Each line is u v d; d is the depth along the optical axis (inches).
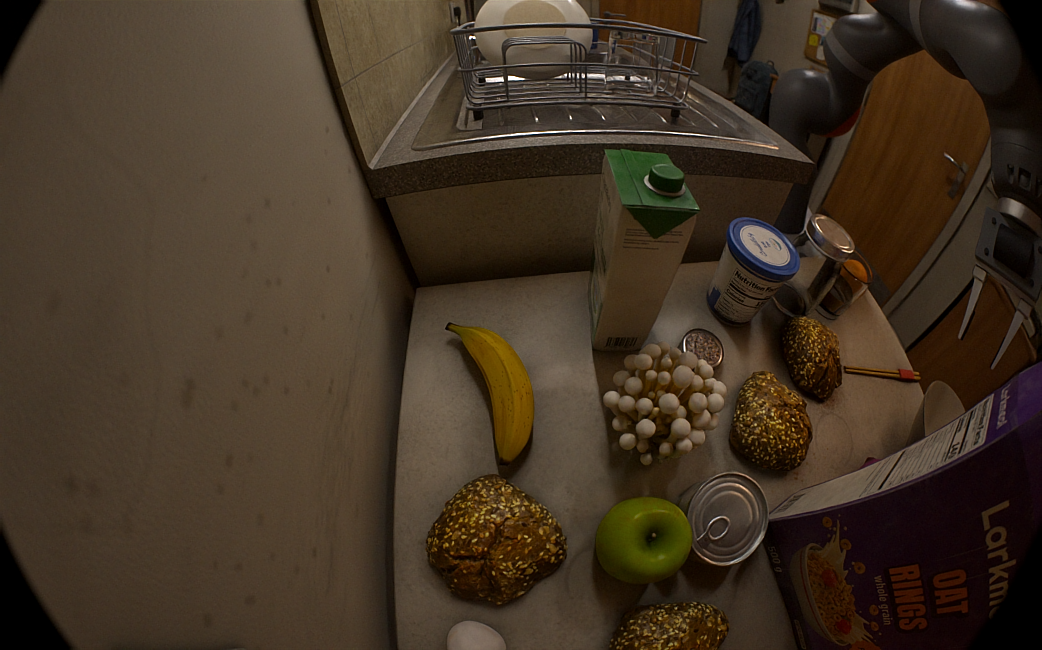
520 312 15.36
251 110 5.31
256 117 5.56
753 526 7.32
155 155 2.82
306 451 7.12
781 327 13.18
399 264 16.68
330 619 5.15
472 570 7.55
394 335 15.12
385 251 14.82
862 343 12.12
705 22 64.64
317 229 9.00
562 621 7.20
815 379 10.58
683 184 8.49
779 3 43.39
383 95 13.31
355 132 10.76
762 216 15.42
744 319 13.24
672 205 7.81
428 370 13.68
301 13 6.08
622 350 13.61
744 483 8.35
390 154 13.06
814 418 10.33
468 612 7.52
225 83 4.16
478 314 15.44
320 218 9.18
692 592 7.19
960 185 15.94
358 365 11.13
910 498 2.46
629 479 10.28
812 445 9.60
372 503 9.93
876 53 8.09
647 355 9.92
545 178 13.49
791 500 7.89
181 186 3.64
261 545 4.30
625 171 8.98
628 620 6.53
